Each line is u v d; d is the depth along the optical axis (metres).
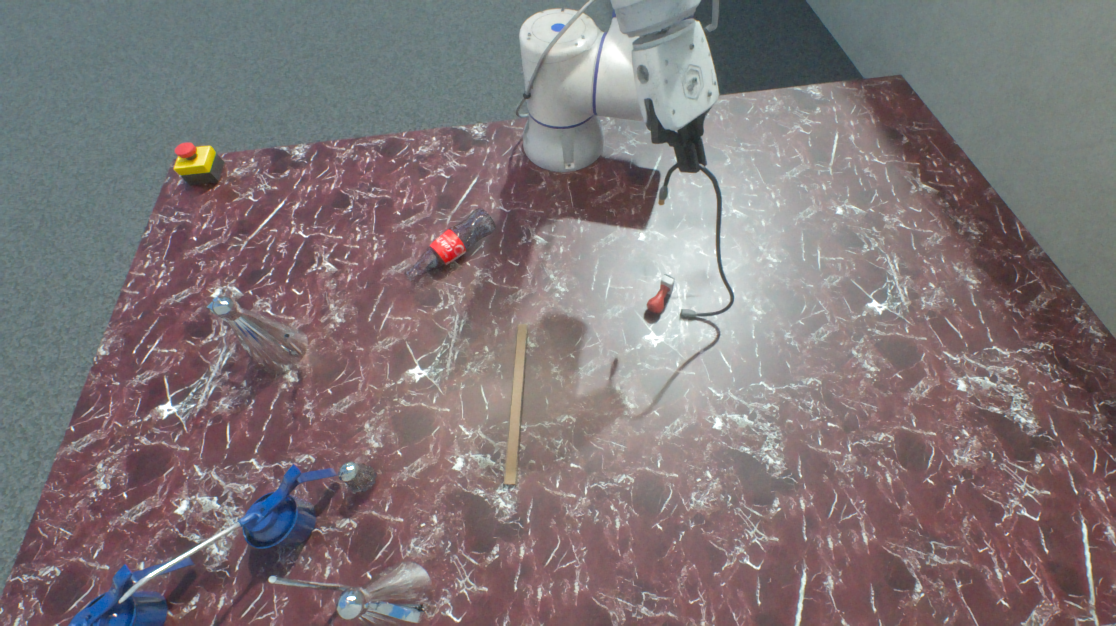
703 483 0.774
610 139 1.189
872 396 0.842
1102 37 1.421
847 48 2.494
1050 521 0.736
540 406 0.845
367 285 0.983
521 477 0.785
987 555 0.714
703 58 0.577
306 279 0.994
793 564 0.714
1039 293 0.940
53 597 0.712
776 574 0.708
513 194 1.102
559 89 0.966
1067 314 0.916
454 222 1.063
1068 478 0.767
